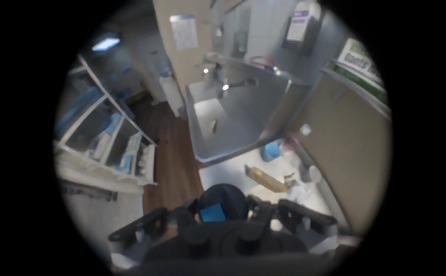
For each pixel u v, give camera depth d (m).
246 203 0.099
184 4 0.334
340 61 0.061
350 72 0.055
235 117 0.824
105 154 0.422
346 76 0.065
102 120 0.566
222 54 0.720
